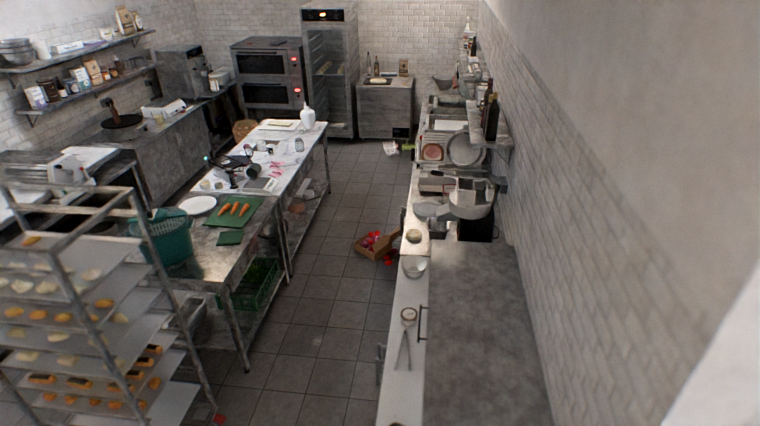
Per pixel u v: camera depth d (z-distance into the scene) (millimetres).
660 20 992
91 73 4188
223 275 2530
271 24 6295
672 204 904
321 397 2830
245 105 6181
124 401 1876
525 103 2478
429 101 5662
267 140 4278
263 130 4516
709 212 781
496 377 1771
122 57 4876
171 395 2406
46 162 3335
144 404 1996
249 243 2824
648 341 970
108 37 4414
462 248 2527
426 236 2889
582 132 1488
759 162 665
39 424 2064
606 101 1290
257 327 3110
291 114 7029
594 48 1412
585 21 1514
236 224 2966
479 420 1611
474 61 4377
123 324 1874
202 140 5406
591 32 1448
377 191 5196
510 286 2243
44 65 3598
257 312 3222
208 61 6704
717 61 779
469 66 4326
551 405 1666
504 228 2957
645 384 972
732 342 746
